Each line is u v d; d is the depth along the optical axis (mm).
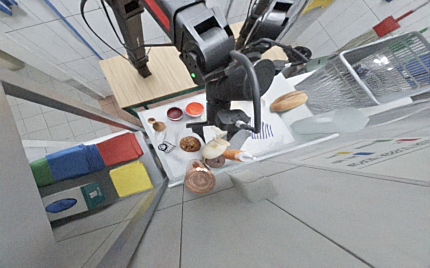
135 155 424
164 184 431
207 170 211
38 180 418
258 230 151
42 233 93
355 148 301
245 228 160
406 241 99
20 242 81
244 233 153
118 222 288
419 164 180
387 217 122
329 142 413
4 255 74
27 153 488
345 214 138
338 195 169
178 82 508
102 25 726
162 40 937
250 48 271
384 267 88
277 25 236
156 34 877
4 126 102
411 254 91
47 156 388
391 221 117
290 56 1136
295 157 367
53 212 352
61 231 335
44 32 678
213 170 430
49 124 1394
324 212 149
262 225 157
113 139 433
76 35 737
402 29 852
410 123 365
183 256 146
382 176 180
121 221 289
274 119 487
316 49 1305
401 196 140
